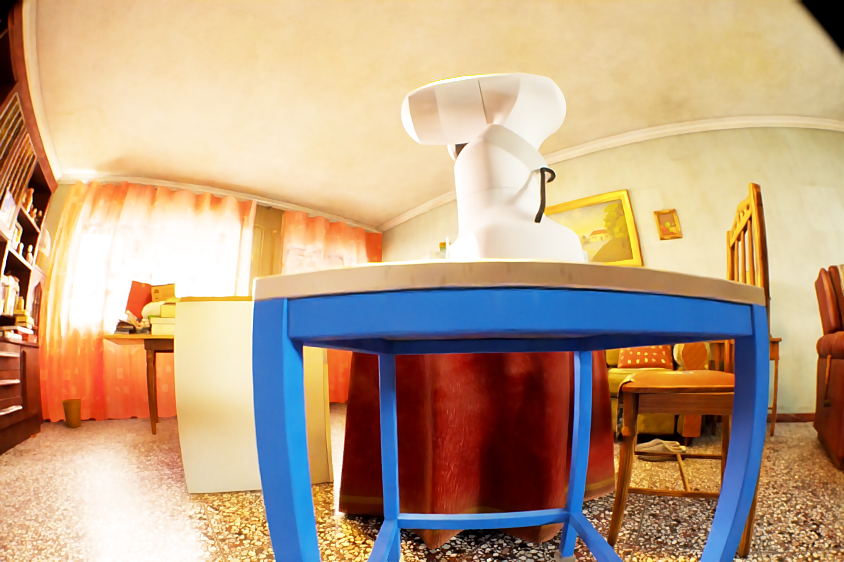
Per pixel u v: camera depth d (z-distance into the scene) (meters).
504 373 0.745
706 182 1.431
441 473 0.721
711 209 1.458
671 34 0.619
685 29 0.510
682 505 0.697
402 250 4.114
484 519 0.535
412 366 0.817
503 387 0.756
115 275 2.000
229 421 1.051
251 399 1.094
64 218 1.500
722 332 0.140
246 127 1.914
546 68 1.360
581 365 0.511
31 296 1.216
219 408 1.034
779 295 1.102
